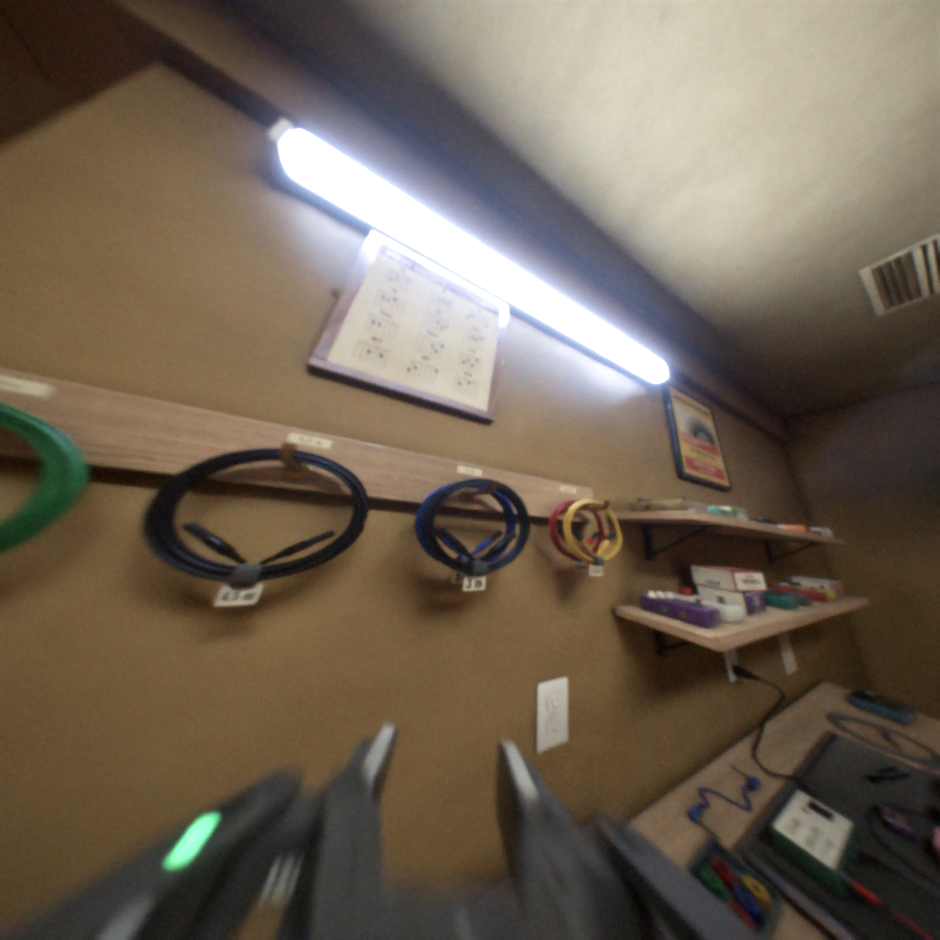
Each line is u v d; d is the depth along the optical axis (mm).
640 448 789
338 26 465
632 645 547
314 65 499
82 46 397
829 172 593
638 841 64
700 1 418
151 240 334
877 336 1020
